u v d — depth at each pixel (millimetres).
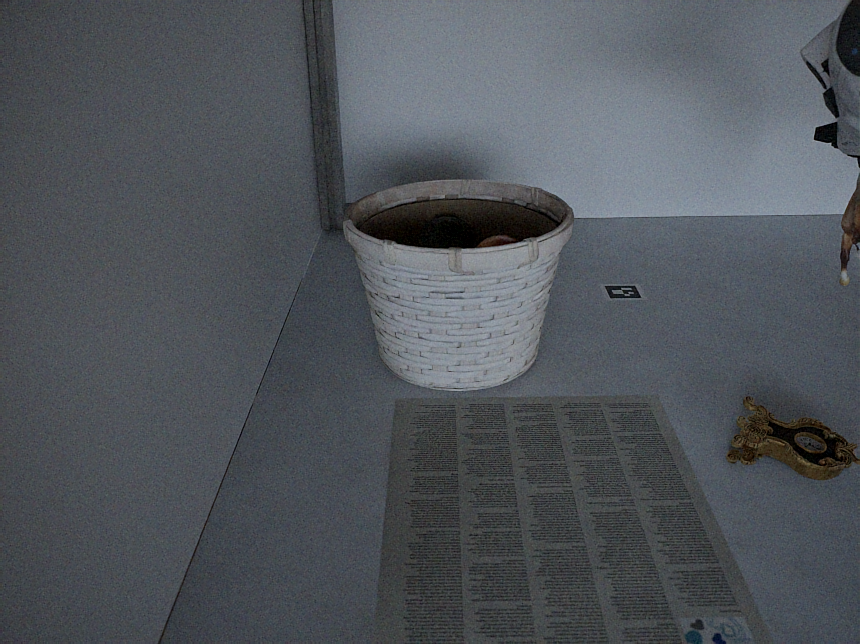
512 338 837
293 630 566
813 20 1226
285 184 1042
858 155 791
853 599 578
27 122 390
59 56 424
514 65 1264
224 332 742
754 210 1363
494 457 750
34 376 394
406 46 1253
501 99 1287
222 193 742
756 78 1266
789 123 1297
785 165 1327
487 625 566
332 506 690
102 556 469
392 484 716
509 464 739
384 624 569
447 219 926
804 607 573
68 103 434
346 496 703
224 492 711
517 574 611
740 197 1353
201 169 677
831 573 602
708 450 751
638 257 1202
